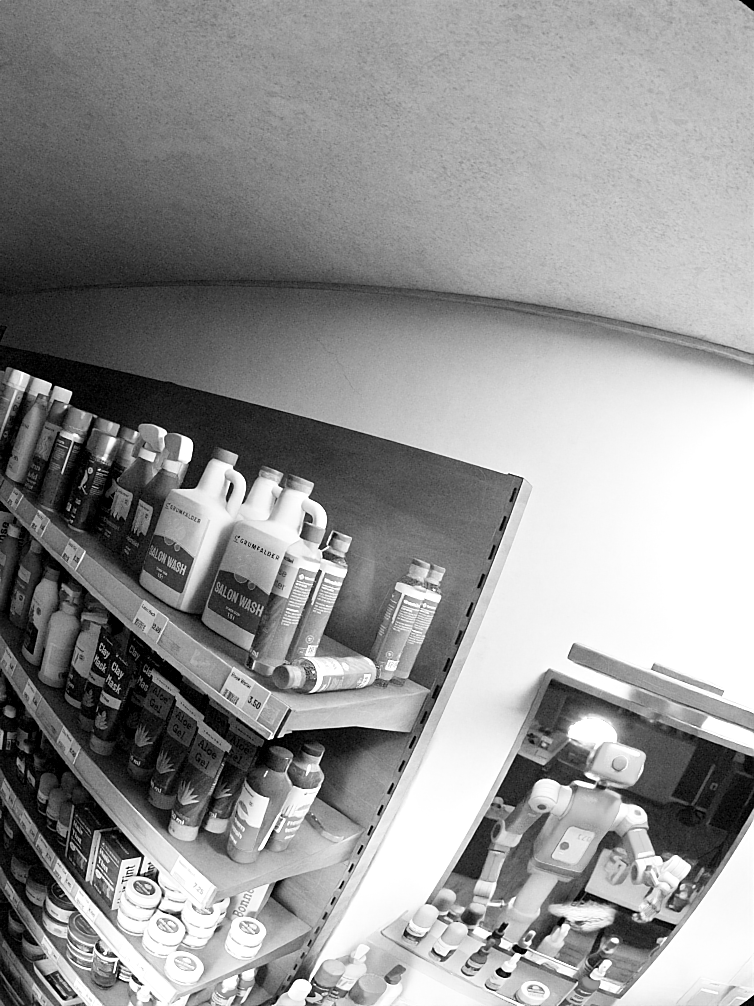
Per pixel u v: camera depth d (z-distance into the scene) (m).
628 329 0.948
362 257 1.149
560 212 0.715
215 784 0.680
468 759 0.951
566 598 0.931
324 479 1.114
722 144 0.416
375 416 1.220
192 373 1.595
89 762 0.759
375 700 0.755
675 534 0.852
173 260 1.551
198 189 1.025
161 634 0.725
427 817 0.960
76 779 0.952
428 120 0.615
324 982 0.763
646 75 0.380
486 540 0.917
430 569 0.868
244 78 0.611
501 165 0.661
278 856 0.726
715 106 0.368
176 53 0.563
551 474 0.993
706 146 0.434
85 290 2.215
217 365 1.541
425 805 0.968
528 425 1.035
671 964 0.620
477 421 1.093
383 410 1.213
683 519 0.849
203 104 0.697
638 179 0.558
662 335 0.909
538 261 0.887
